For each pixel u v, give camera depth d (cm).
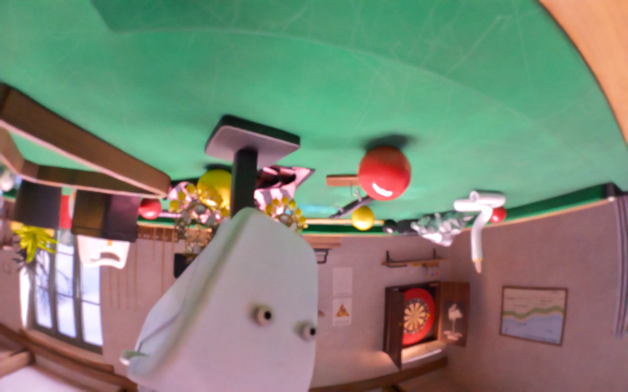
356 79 12.6
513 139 17.3
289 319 7.0
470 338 210.7
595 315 79.2
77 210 29.5
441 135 18.4
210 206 17.5
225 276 6.4
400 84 12.7
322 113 16.4
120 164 21.5
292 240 9.2
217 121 17.3
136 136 18.9
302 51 10.6
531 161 21.7
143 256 199.7
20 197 23.8
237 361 5.3
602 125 6.1
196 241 16.3
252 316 6.3
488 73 5.8
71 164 25.2
